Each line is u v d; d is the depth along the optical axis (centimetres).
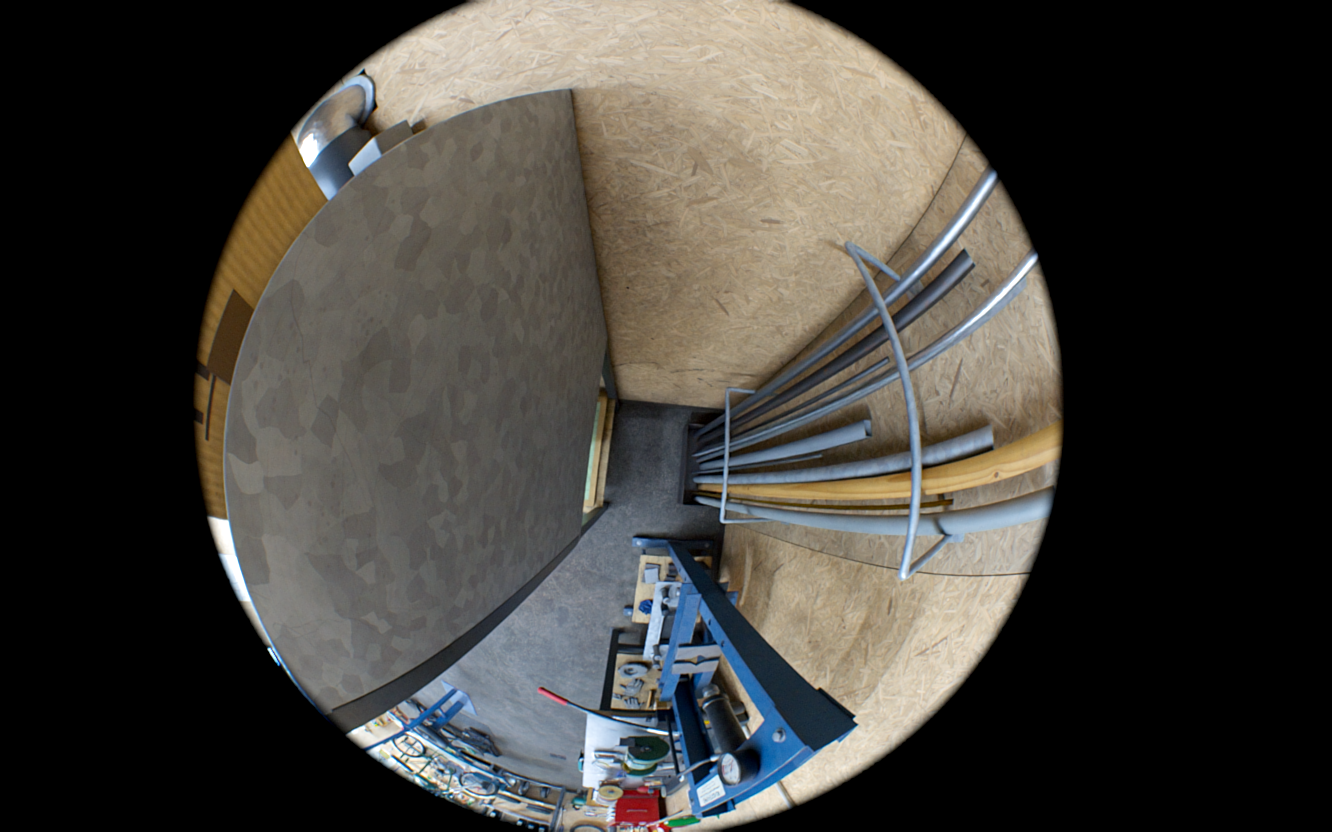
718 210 36.8
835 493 42.1
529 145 14.4
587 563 137.6
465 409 17.4
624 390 142.9
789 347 78.2
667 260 52.8
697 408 160.8
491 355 20.5
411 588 8.7
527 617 123.1
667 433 161.5
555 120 15.5
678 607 66.0
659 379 122.6
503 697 85.9
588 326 57.3
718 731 13.9
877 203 17.6
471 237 13.5
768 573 74.6
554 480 42.5
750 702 35.0
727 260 49.3
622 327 83.2
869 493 31.4
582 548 140.7
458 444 16.6
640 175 31.8
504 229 17.3
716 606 51.9
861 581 29.6
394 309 8.8
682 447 155.5
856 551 36.1
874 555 29.4
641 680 88.9
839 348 56.1
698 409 162.6
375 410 8.5
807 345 75.7
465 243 13.1
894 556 22.9
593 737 30.8
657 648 69.4
